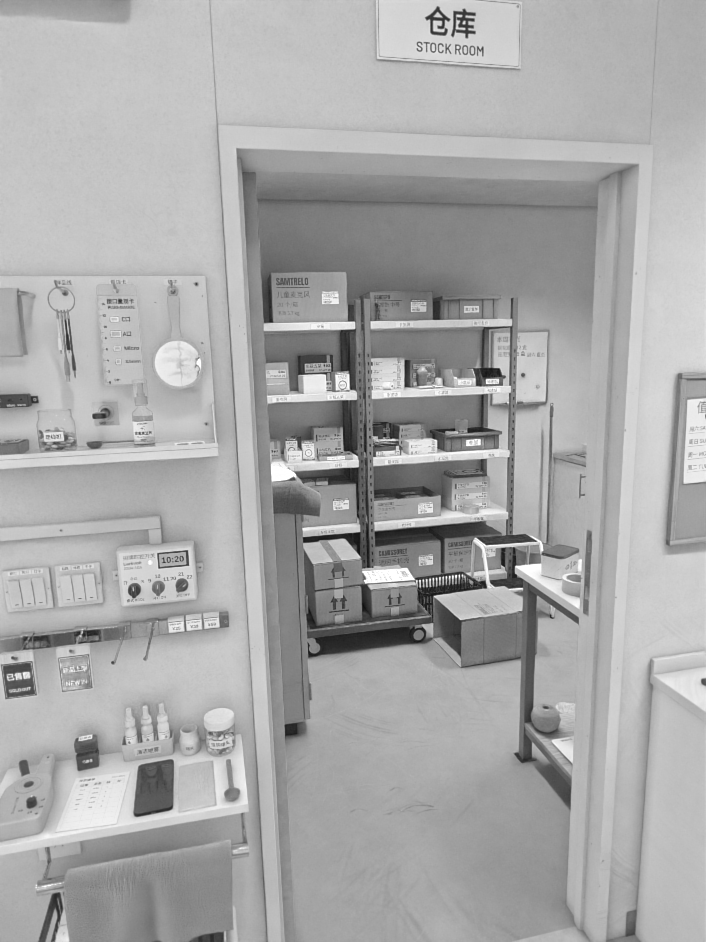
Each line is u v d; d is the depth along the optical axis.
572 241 4.434
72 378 1.182
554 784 2.383
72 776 1.272
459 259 4.284
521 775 2.439
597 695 1.636
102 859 1.384
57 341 1.165
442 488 4.426
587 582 1.644
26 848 1.103
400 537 4.291
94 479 1.237
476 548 4.275
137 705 1.338
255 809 1.443
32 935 1.381
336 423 4.306
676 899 1.587
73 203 1.143
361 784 2.415
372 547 4.030
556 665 3.280
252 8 1.148
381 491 4.390
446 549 4.224
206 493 1.289
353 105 1.215
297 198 3.943
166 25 1.123
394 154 1.237
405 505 4.085
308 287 3.712
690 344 1.467
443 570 4.266
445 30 1.223
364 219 4.101
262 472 1.433
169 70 1.137
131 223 1.169
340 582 3.424
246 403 1.261
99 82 1.117
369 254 4.149
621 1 1.289
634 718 1.630
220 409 1.264
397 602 3.541
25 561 1.237
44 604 1.248
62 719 1.309
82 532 1.237
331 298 3.746
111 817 1.152
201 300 1.206
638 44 1.313
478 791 2.357
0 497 1.206
